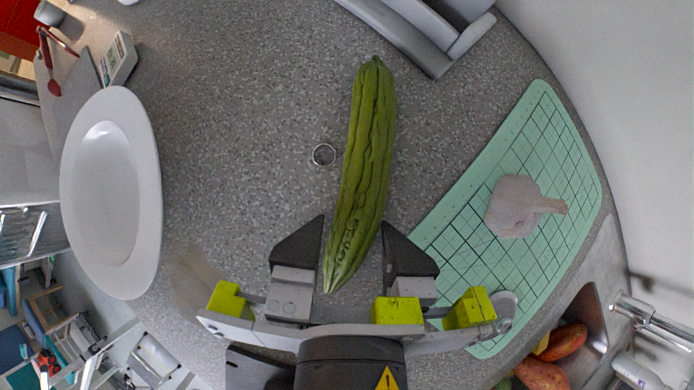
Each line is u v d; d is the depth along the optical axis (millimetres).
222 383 182
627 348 220
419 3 134
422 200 180
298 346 92
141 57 164
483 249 181
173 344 178
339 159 177
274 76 172
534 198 129
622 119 126
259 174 175
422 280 112
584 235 187
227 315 86
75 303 1032
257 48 170
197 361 180
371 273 181
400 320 86
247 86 172
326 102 175
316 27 171
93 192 155
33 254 415
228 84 171
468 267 181
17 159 266
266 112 173
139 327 1069
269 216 177
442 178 180
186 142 171
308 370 70
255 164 175
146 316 176
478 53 177
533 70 179
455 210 178
